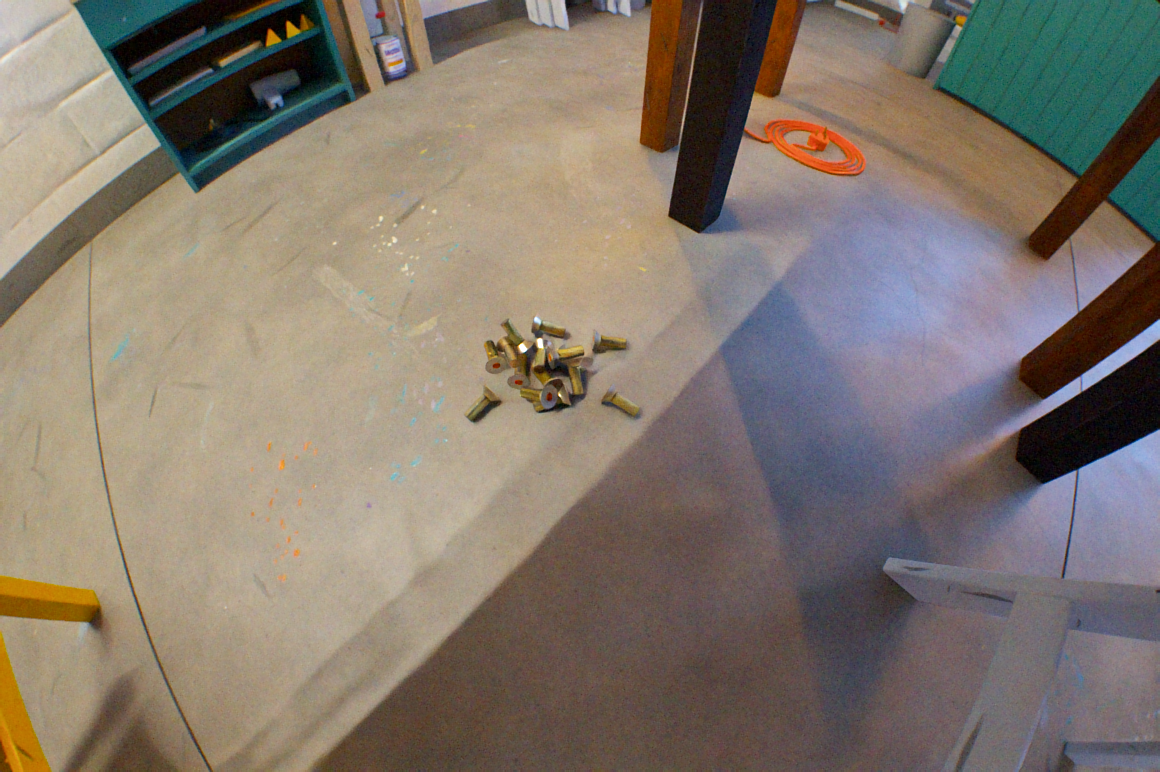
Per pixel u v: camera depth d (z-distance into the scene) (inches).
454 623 16.10
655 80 28.83
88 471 17.95
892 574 16.79
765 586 17.09
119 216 33.26
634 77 43.61
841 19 79.99
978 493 19.07
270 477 18.82
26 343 23.59
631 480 19.48
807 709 14.42
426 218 28.92
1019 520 18.17
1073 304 28.05
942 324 25.21
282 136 38.56
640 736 14.10
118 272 27.79
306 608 15.85
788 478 19.61
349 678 14.57
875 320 24.98
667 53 26.38
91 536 15.96
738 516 18.68
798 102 42.79
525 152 33.62
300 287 25.54
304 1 31.64
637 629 16.24
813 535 18.20
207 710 12.84
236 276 26.39
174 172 36.46
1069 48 34.11
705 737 14.04
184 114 32.96
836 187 32.91
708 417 21.19
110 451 18.79
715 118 21.03
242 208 31.15
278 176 33.61
